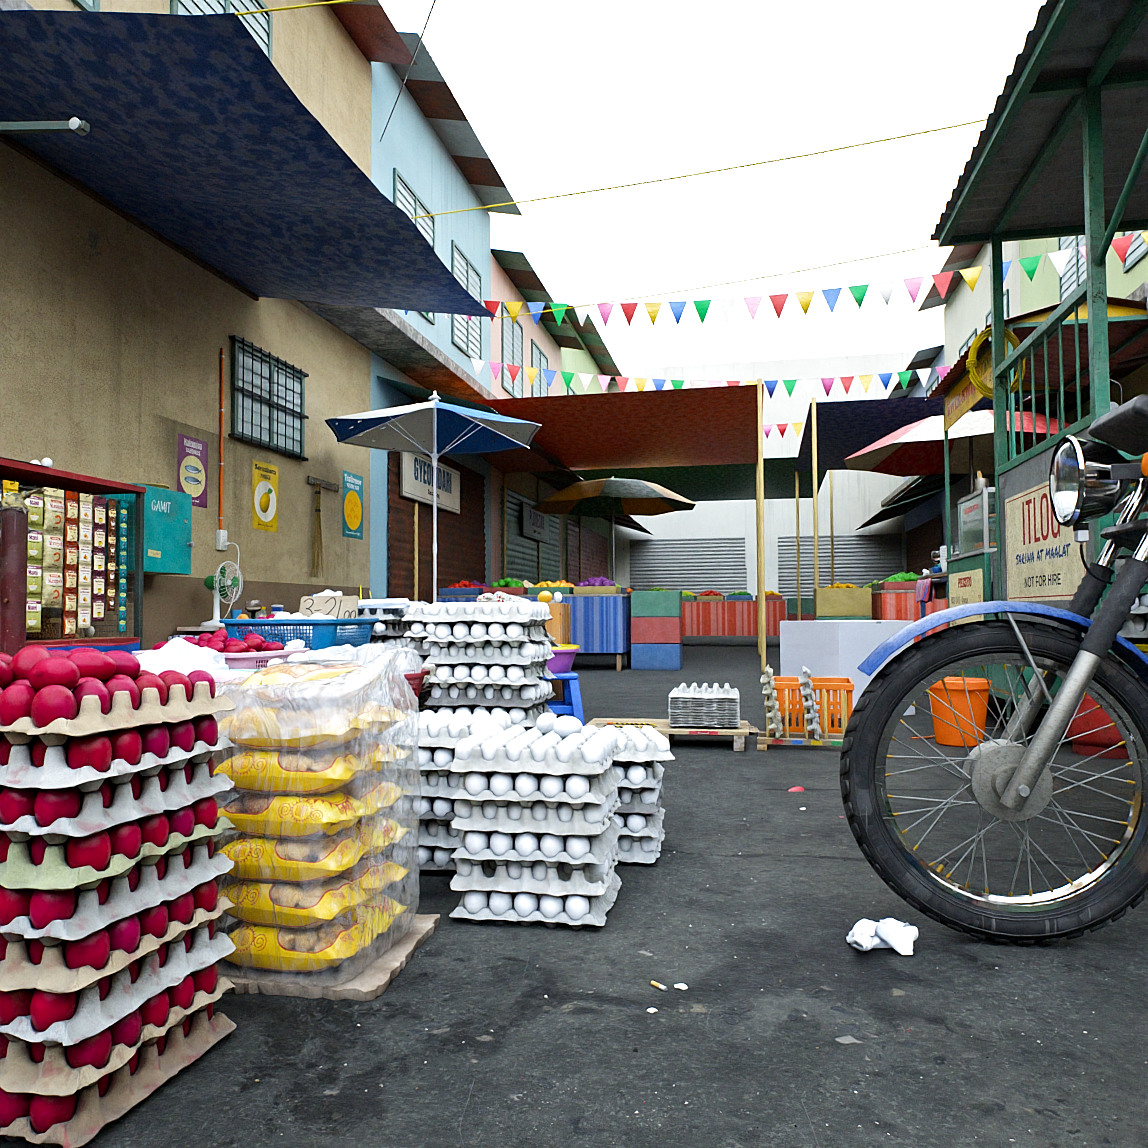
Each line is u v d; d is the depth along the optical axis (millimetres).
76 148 3833
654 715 4873
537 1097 1047
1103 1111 1012
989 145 2178
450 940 1550
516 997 1319
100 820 986
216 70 3106
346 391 7501
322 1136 972
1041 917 1495
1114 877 1482
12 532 2293
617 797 1837
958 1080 1080
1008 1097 1042
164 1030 1065
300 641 2504
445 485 9661
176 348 5272
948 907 1521
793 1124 990
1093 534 1929
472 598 8752
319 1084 1079
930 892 1530
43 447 4267
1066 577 2096
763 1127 984
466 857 1622
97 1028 967
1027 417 7561
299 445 6675
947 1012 1263
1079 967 1418
